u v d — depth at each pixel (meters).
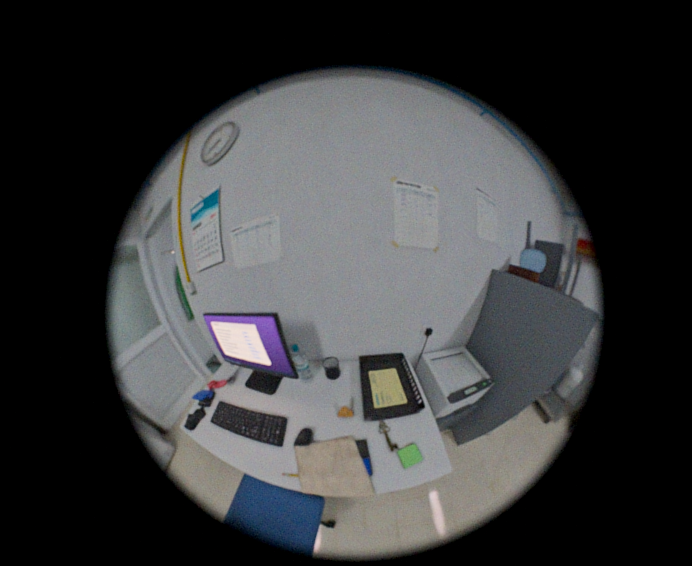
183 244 0.328
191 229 0.298
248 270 0.483
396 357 0.710
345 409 0.413
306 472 0.216
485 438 0.485
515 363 0.341
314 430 0.376
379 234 0.456
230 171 0.226
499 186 0.257
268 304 0.568
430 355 0.685
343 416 0.430
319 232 0.443
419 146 0.244
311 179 0.334
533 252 0.279
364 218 0.425
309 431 0.354
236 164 0.215
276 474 0.185
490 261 0.489
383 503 0.277
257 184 0.304
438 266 0.516
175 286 0.711
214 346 0.704
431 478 0.170
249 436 0.278
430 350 0.757
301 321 0.618
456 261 0.502
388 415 0.433
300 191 0.355
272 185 0.321
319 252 0.479
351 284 0.547
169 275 0.594
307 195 0.367
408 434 0.347
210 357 1.285
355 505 0.276
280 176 0.307
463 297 0.592
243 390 0.480
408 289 0.565
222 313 0.386
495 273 0.487
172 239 0.511
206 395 0.342
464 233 0.434
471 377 0.506
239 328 0.402
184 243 0.328
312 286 0.542
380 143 0.254
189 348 0.839
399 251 0.488
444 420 0.466
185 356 0.739
